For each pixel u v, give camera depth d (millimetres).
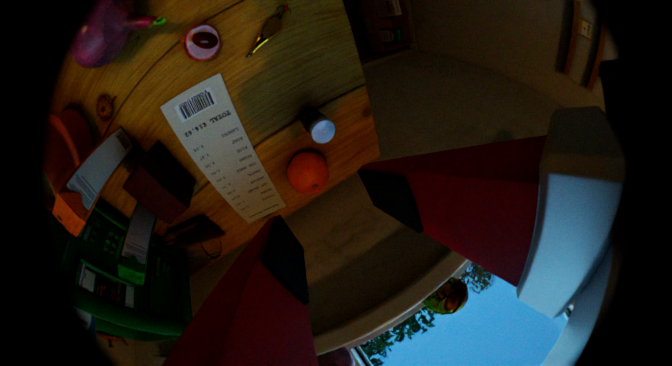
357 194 325
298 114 196
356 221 289
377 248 248
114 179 83
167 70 84
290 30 128
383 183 50
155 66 73
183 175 144
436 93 474
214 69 115
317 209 329
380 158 366
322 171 210
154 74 77
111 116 57
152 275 110
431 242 226
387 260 231
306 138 223
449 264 166
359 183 340
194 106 123
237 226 251
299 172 200
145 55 59
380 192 57
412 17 670
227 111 147
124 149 75
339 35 154
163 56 74
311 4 117
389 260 230
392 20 760
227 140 166
